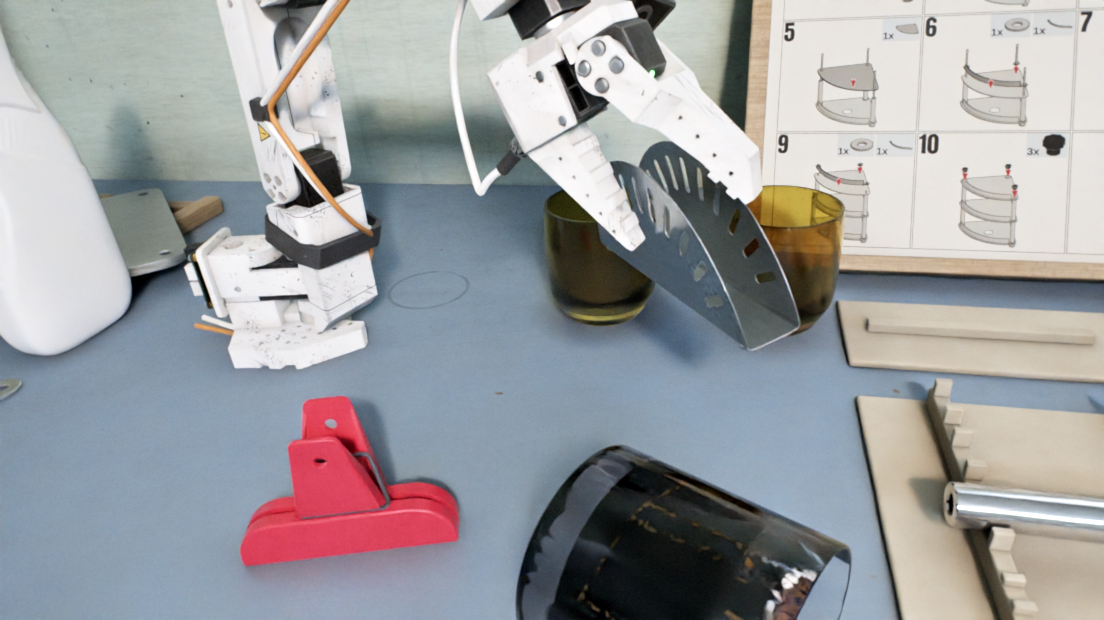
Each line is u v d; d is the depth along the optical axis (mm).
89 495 387
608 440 397
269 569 333
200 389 471
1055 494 293
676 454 383
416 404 439
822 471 364
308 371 481
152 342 531
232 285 487
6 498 389
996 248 512
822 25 546
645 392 434
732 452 381
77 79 877
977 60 519
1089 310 479
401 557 334
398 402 442
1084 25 504
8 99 464
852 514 338
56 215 500
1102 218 497
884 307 492
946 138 522
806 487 355
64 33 849
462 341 501
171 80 847
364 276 485
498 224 687
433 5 731
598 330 501
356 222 433
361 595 316
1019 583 276
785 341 472
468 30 736
